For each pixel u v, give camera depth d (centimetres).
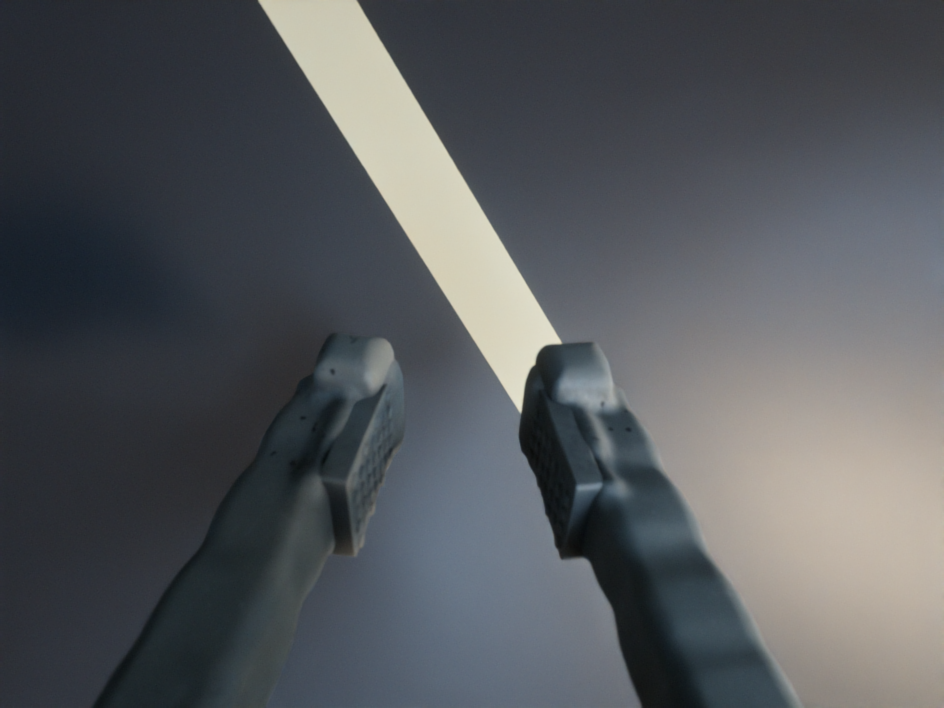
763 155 25.2
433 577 22.1
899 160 27.3
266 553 9.3
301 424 11.7
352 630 21.3
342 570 21.1
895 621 28.8
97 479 18.8
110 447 18.8
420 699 22.2
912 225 27.7
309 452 11.2
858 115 26.5
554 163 22.5
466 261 21.8
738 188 24.9
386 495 21.4
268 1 19.4
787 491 26.5
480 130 21.7
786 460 26.4
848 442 27.4
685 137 24.1
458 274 21.7
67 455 18.5
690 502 25.1
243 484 10.3
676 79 23.8
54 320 18.2
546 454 12.6
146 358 19.0
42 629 18.6
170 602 8.4
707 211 24.6
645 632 8.8
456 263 21.7
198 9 18.9
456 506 22.2
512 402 22.6
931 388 28.6
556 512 12.0
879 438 27.9
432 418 21.7
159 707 7.2
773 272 25.7
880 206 27.1
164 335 19.1
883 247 27.3
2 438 18.0
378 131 20.6
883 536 28.3
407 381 21.4
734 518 25.8
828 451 27.1
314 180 20.1
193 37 18.9
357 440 11.2
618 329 23.7
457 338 21.8
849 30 26.1
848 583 27.8
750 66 24.8
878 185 27.0
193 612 8.3
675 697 8.0
